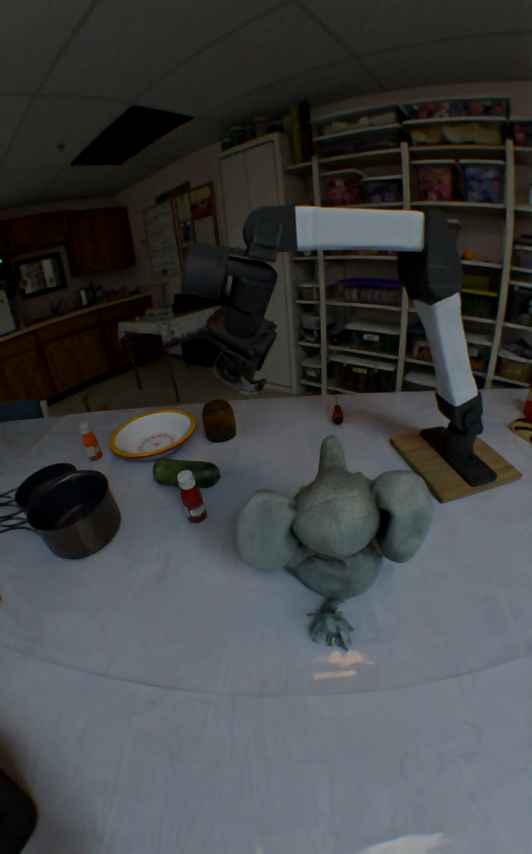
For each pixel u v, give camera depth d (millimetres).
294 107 1497
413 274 402
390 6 565
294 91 1389
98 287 3426
